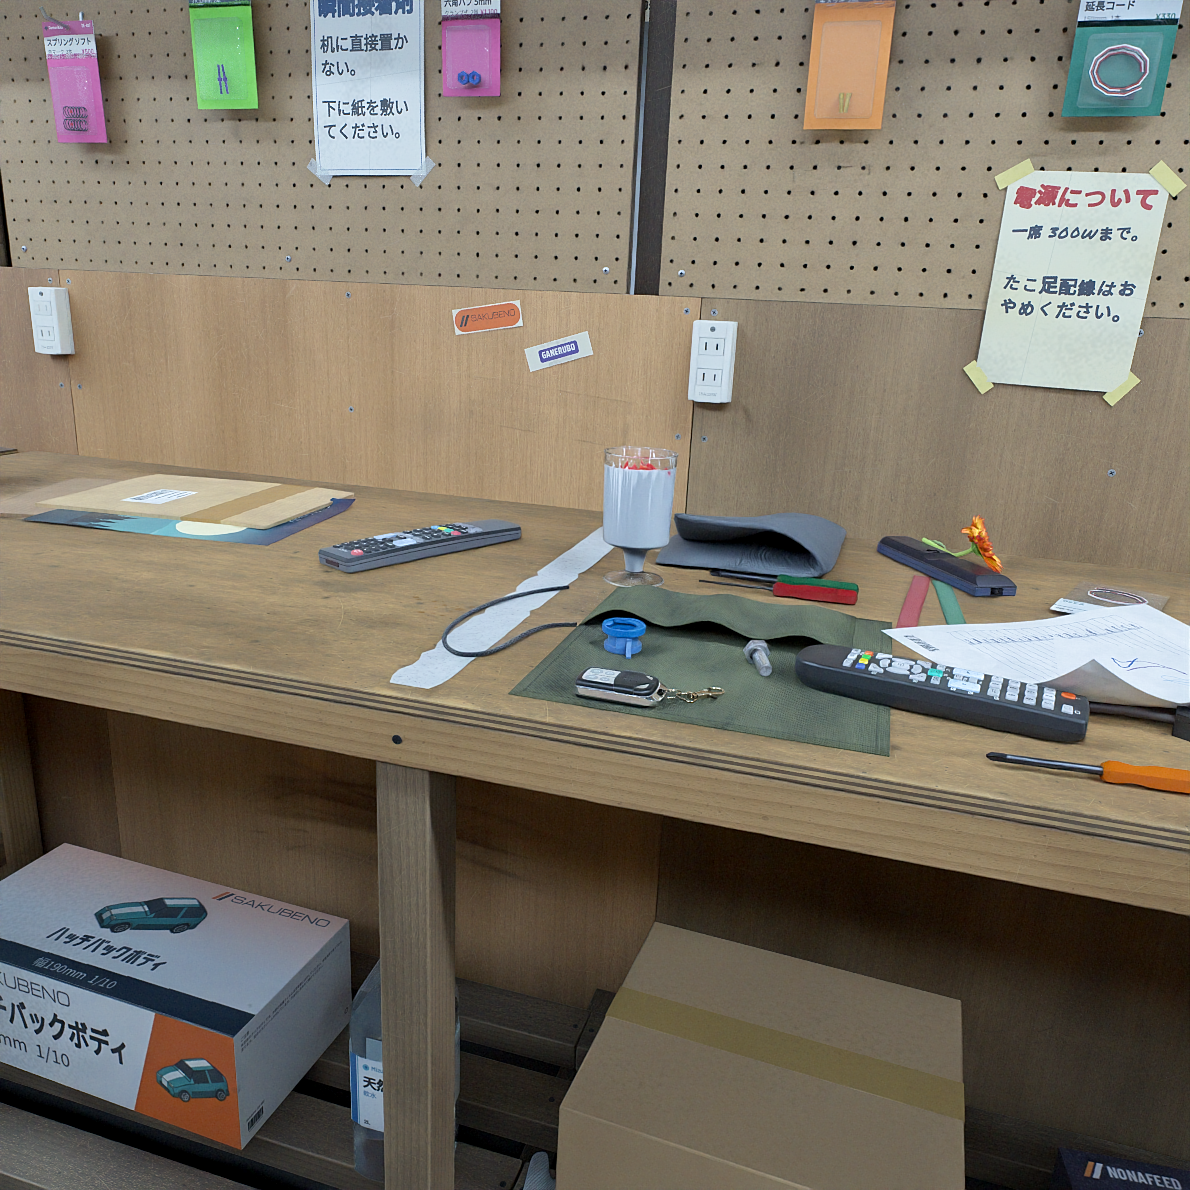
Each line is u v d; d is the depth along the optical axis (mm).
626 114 1070
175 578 842
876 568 988
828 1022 973
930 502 1084
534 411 1192
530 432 1200
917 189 1006
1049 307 996
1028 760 550
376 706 624
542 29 1072
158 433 1363
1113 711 630
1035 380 1017
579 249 1124
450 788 671
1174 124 928
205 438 1342
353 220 1195
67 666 694
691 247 1087
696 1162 814
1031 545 1064
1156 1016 1162
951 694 610
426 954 674
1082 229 971
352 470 1288
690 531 970
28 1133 1064
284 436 1304
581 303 1140
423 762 625
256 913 1216
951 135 984
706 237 1079
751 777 561
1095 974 1171
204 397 1325
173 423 1351
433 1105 717
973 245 1004
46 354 1384
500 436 1213
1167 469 1006
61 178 1301
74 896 1232
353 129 1163
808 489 1119
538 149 1108
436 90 1124
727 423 1127
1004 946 1195
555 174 1109
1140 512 1024
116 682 684
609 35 1054
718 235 1075
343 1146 1066
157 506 1074
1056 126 956
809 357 1081
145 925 1183
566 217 1119
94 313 1342
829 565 928
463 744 612
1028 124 962
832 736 585
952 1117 863
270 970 1115
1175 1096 1182
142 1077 1078
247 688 652
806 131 1022
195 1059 1041
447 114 1128
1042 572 1004
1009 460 1048
